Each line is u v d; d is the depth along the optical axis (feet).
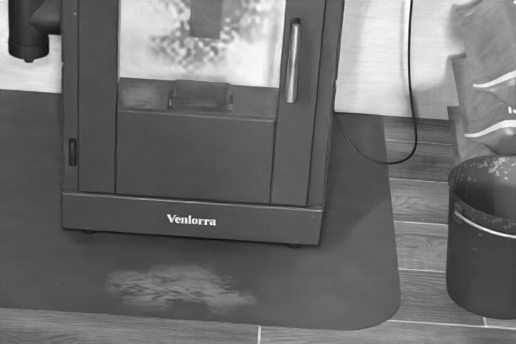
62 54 8.585
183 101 9.010
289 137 8.682
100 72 8.495
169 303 8.630
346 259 9.175
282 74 8.475
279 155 8.745
